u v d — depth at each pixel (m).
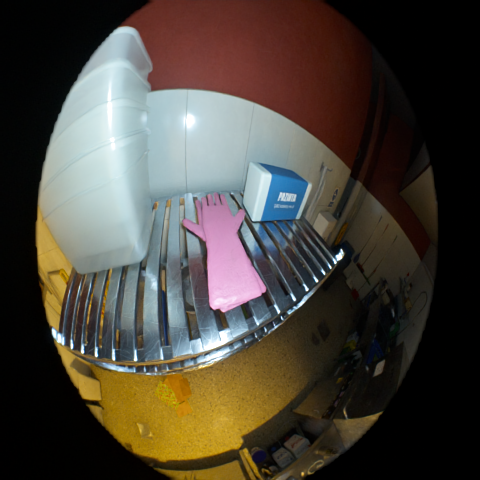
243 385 1.081
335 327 1.650
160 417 0.540
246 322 0.182
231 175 0.481
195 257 0.248
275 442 0.496
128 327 0.122
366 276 1.961
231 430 0.648
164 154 0.327
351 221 2.216
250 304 0.204
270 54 0.237
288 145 0.496
